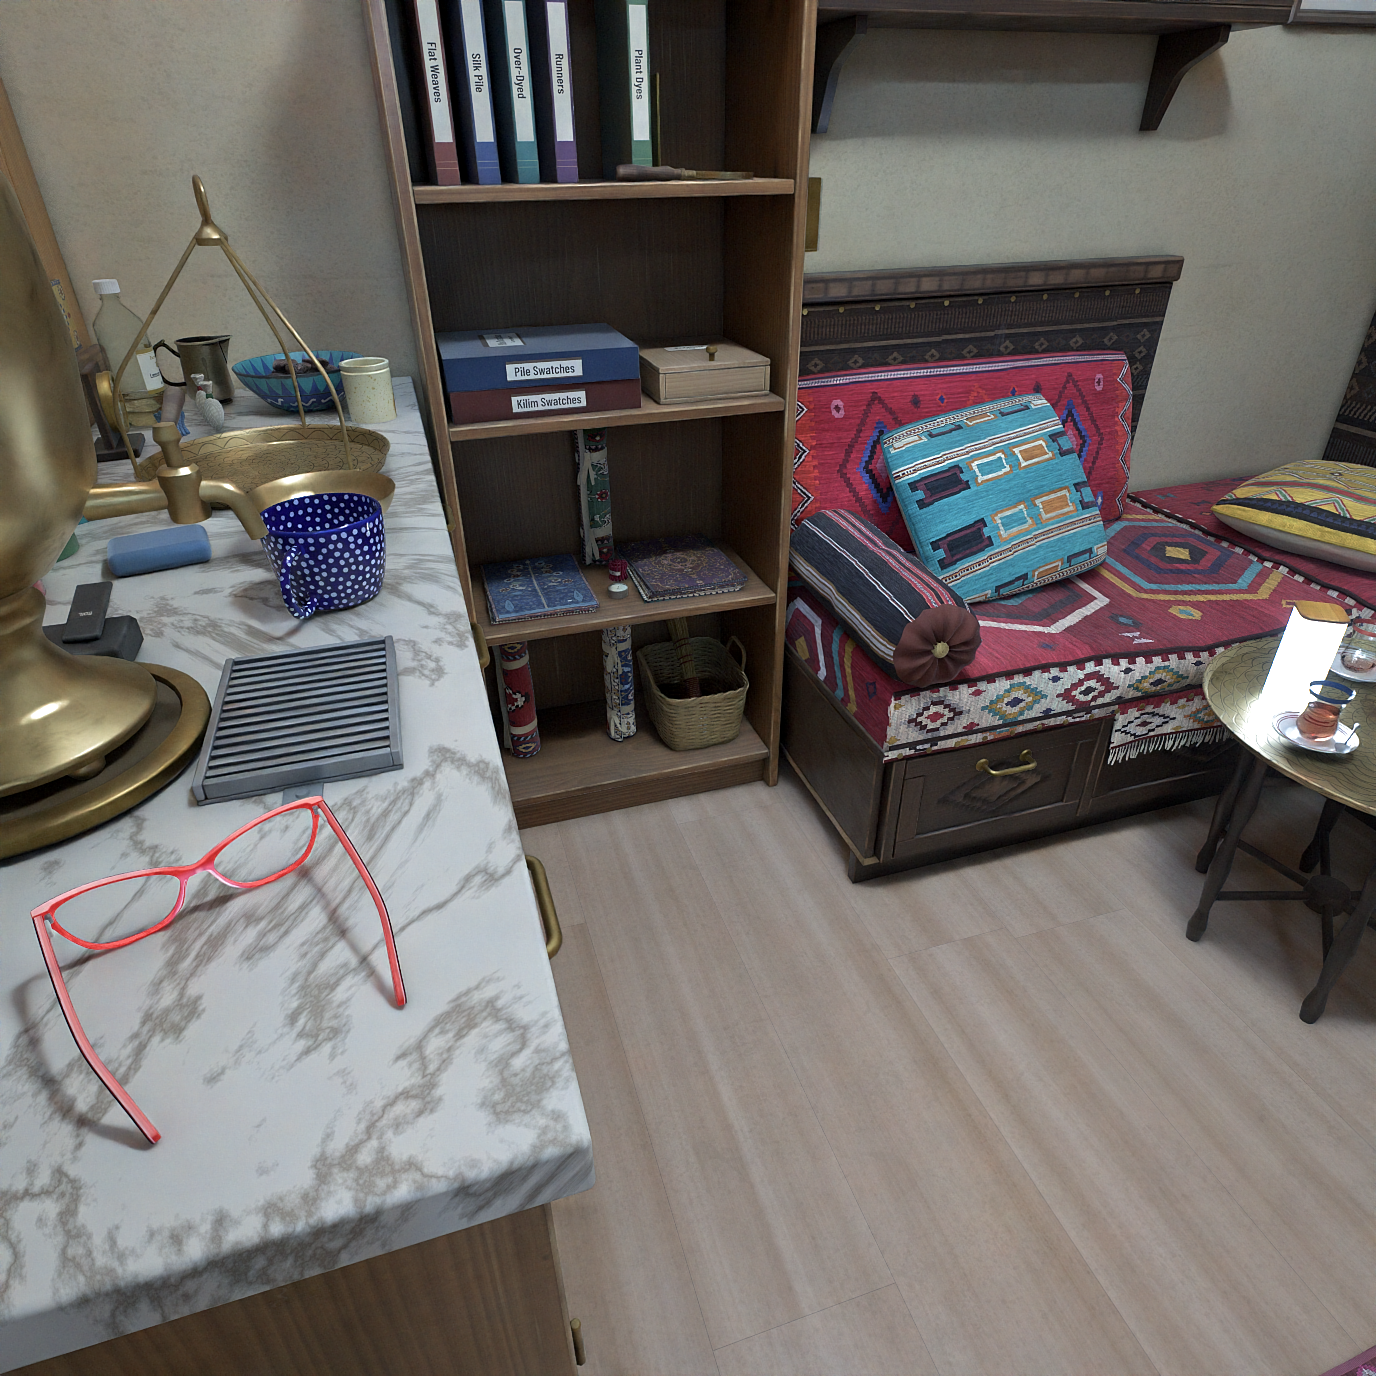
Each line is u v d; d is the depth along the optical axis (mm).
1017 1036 1404
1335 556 1802
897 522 1855
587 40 1462
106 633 691
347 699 635
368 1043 403
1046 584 1801
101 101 1330
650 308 1700
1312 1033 1402
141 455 1214
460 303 1597
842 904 1655
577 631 1631
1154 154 1868
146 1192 346
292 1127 368
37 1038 407
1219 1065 1355
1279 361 2234
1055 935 1584
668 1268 1118
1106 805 1738
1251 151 1931
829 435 1790
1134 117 1816
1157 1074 1344
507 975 435
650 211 1617
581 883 1711
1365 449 2312
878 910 1641
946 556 1688
